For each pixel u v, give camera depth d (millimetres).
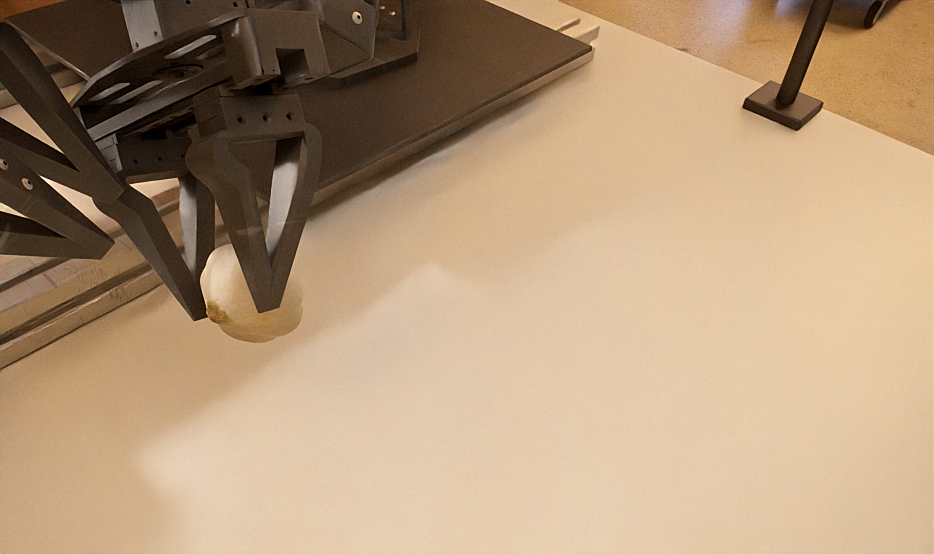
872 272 603
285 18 297
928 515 440
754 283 580
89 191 331
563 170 671
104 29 688
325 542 396
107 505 400
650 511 426
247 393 461
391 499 417
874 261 614
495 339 512
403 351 497
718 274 584
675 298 559
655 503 430
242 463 426
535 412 470
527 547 404
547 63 717
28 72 302
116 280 499
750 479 448
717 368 511
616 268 579
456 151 678
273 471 424
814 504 439
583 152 696
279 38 294
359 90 648
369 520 407
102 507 399
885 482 455
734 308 557
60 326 475
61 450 421
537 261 576
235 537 394
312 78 314
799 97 787
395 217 601
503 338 514
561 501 426
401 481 426
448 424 457
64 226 286
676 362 512
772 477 451
